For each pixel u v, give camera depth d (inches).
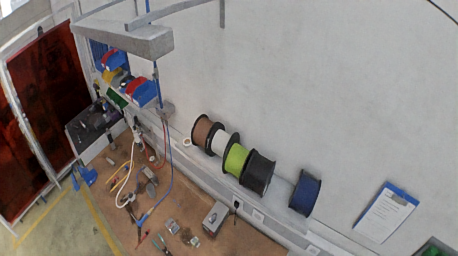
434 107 12.35
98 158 68.07
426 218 16.39
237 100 35.58
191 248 47.39
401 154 18.24
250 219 51.99
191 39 35.78
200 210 55.46
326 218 33.37
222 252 46.70
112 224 50.16
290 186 35.41
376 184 22.95
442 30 8.50
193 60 38.11
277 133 32.95
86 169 59.22
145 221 52.11
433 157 13.91
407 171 18.05
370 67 17.96
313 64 23.45
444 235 13.11
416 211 17.95
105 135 73.10
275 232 43.47
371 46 16.82
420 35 11.27
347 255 32.21
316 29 21.00
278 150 34.48
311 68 23.91
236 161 33.81
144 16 17.19
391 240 23.38
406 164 17.94
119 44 18.08
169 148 59.19
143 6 40.12
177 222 52.58
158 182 60.27
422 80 12.89
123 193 58.19
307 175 30.55
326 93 23.91
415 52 12.56
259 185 31.23
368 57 17.66
